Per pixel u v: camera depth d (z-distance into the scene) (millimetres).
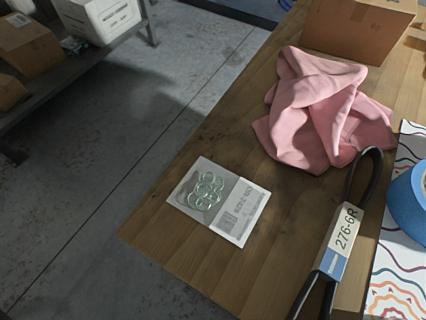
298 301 240
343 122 354
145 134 1468
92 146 1415
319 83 370
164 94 1650
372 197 319
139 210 304
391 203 303
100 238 1141
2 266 1071
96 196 1252
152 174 1325
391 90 427
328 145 339
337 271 249
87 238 1140
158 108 1581
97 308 994
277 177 332
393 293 259
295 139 362
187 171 334
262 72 447
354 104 376
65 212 1204
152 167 1348
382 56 441
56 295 1016
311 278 250
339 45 458
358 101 382
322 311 243
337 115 356
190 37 2004
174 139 1452
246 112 394
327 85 369
